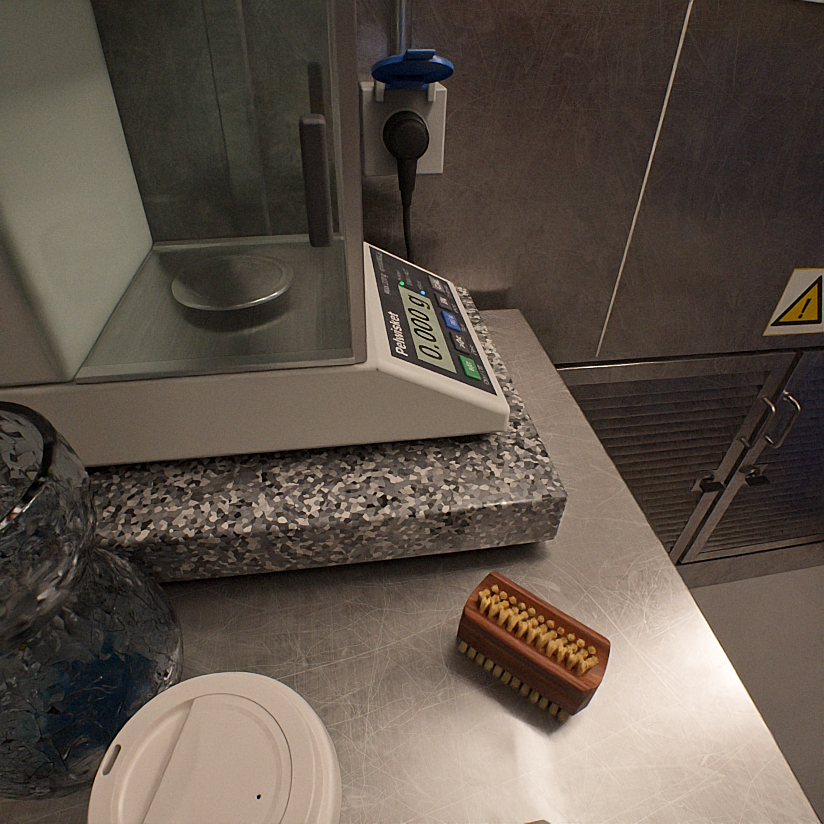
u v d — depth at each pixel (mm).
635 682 320
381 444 395
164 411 329
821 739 1068
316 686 315
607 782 277
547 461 385
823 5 531
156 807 164
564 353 791
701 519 1151
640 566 387
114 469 368
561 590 371
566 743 293
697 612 358
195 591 363
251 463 376
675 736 295
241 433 350
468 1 493
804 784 1000
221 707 190
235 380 323
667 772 280
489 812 265
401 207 615
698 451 1002
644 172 630
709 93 579
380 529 349
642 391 873
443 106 507
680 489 1078
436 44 513
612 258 700
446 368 370
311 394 338
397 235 636
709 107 590
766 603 1331
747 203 676
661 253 706
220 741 181
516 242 665
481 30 511
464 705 309
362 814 264
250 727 185
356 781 276
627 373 836
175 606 353
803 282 773
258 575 374
